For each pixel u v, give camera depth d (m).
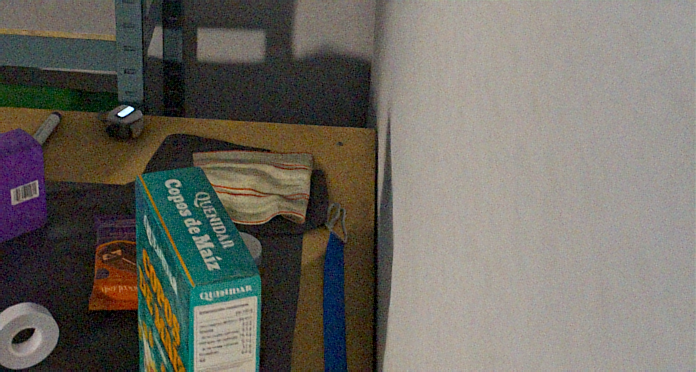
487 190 0.575
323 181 1.912
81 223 1.802
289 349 1.611
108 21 2.146
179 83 2.662
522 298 0.456
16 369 1.558
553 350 0.390
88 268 1.721
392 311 1.311
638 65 0.301
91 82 2.744
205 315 1.236
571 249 0.370
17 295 1.669
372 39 2.684
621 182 0.311
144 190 1.339
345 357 1.604
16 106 2.431
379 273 1.683
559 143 0.399
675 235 0.261
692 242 0.248
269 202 1.844
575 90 0.378
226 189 1.857
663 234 0.270
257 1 2.648
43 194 1.767
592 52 0.356
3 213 1.738
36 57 2.129
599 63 0.346
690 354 0.246
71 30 2.113
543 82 0.437
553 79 0.417
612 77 0.328
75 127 2.004
